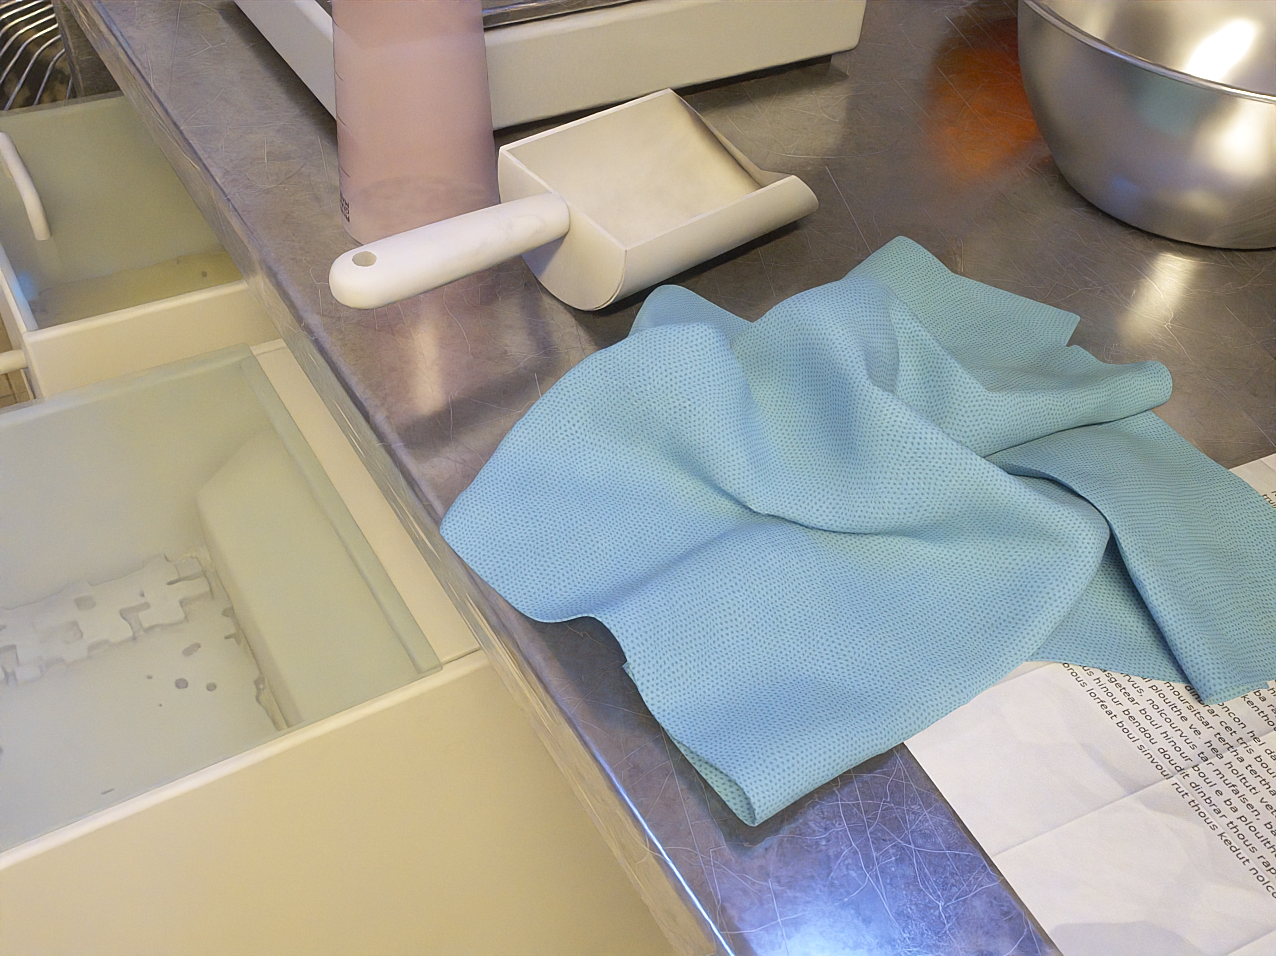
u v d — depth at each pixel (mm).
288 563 839
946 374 488
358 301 494
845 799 398
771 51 751
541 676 431
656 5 691
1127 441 518
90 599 902
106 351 899
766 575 448
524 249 540
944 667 429
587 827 863
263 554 855
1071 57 601
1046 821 394
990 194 683
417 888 793
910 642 437
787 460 484
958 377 485
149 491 892
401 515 523
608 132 613
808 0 741
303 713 781
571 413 493
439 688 673
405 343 557
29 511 850
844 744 396
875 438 449
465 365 548
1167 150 589
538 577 456
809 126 729
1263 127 560
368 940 801
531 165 591
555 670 429
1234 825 397
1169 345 589
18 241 1145
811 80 773
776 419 494
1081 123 617
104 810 604
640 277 551
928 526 454
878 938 364
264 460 893
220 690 859
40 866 595
